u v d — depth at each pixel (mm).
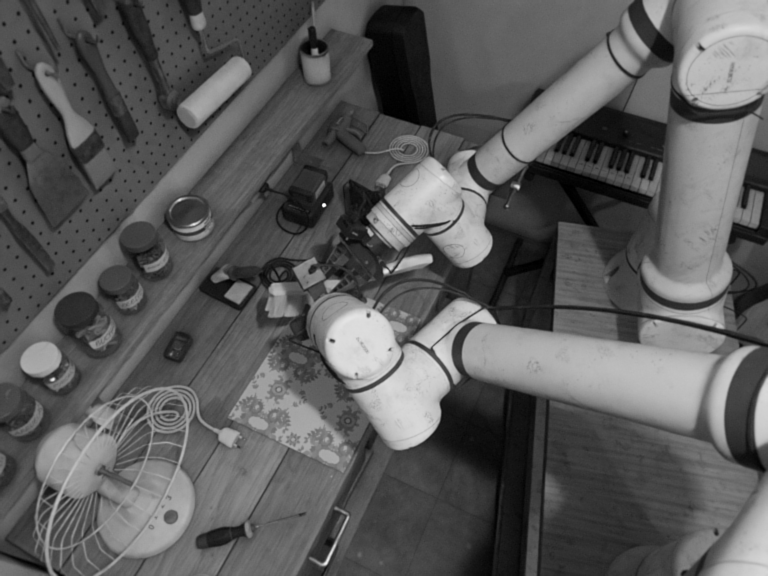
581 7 1758
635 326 1432
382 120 1763
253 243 1513
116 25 916
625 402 619
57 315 968
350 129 1705
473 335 844
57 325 1060
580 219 2415
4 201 791
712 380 534
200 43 1107
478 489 2036
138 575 1091
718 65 717
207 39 1121
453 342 872
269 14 1275
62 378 981
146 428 1246
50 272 972
